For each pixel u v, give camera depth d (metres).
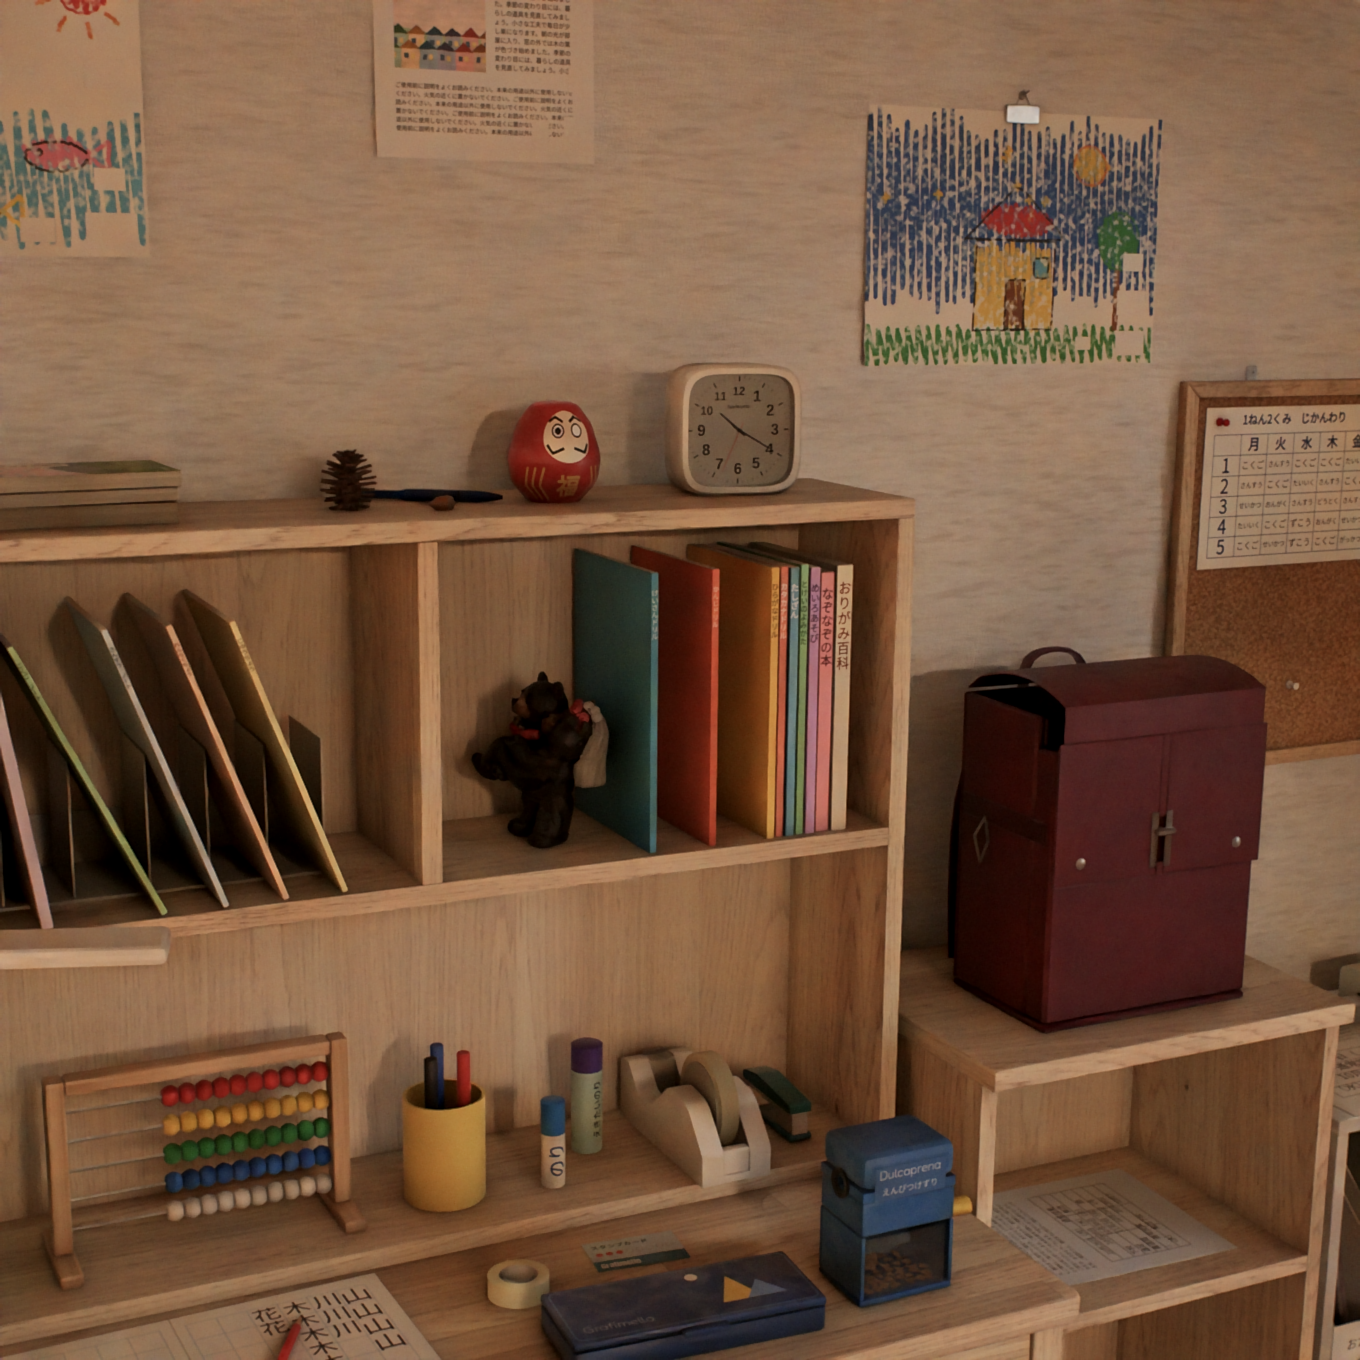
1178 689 2.042
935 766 2.286
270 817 1.917
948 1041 2.025
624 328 2.020
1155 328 2.302
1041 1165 2.432
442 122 1.896
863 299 2.131
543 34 1.922
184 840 1.773
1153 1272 2.174
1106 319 2.264
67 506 1.657
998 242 2.185
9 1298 1.755
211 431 1.862
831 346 2.125
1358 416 2.438
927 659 2.253
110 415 1.820
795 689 1.940
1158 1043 2.034
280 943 1.961
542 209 1.959
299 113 1.842
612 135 1.976
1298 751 2.495
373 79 1.865
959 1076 2.008
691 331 2.052
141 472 1.783
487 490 1.990
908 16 2.091
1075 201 2.218
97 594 1.822
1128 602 2.360
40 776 1.831
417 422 1.946
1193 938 2.108
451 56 1.888
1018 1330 1.791
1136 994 2.089
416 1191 1.924
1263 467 2.390
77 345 1.796
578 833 1.970
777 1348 1.724
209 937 1.929
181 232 1.817
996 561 2.268
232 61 1.808
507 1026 2.086
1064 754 1.981
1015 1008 2.085
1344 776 2.562
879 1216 1.777
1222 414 2.348
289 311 1.872
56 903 1.731
